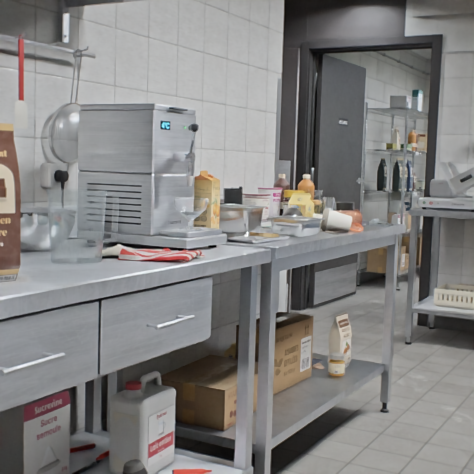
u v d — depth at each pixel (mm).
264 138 3864
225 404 2683
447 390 4116
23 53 2277
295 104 5708
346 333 3576
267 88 3854
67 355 1587
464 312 5062
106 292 1671
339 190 6691
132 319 1777
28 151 2440
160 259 1973
